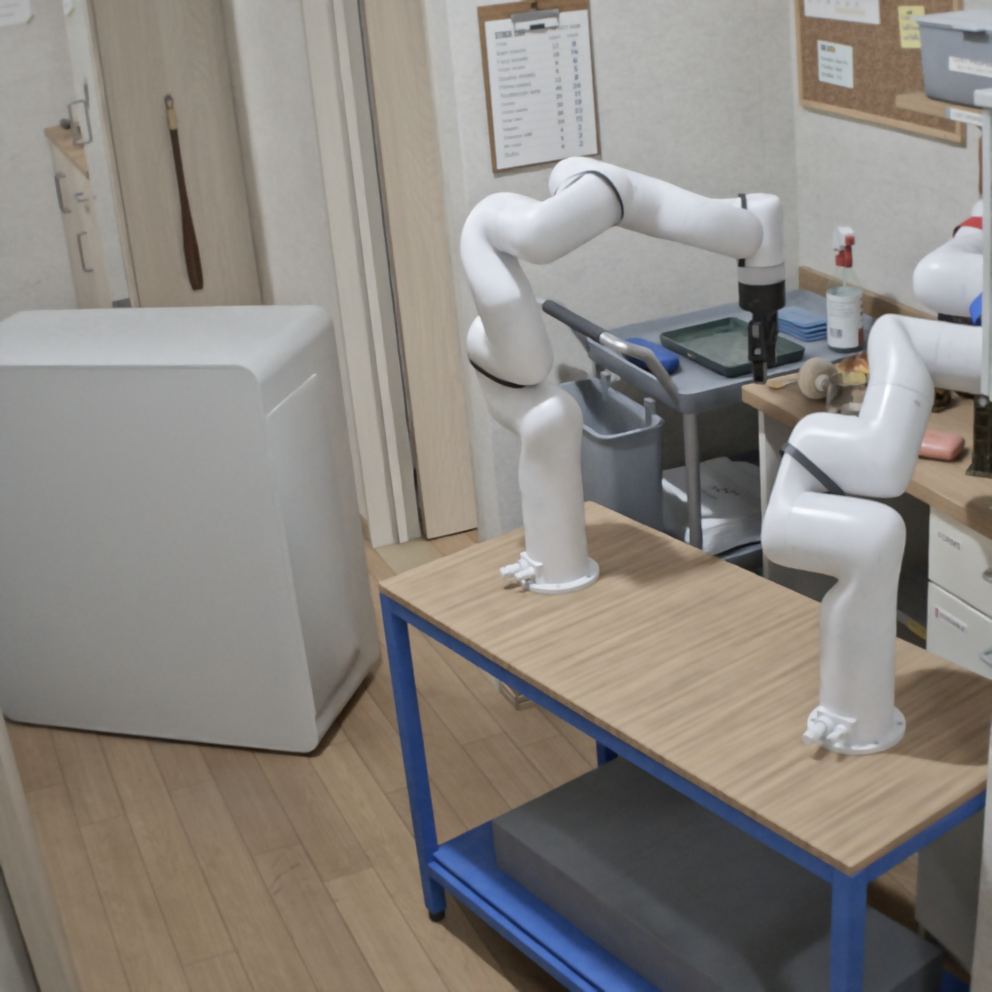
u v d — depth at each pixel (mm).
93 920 2802
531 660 2207
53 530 3221
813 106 3067
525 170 2974
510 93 2898
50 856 3002
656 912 2312
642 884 2379
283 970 2638
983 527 2074
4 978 1720
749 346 2417
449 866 2632
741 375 2848
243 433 2990
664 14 2978
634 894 2358
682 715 2035
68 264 6372
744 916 2281
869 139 2943
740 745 1955
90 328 3268
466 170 2926
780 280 2415
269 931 2742
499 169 2943
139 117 4502
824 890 2317
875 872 1740
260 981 2614
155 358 3017
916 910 2482
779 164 3193
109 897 2866
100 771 3285
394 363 4059
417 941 2686
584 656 2204
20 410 3120
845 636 1863
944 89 2355
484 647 2255
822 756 1913
